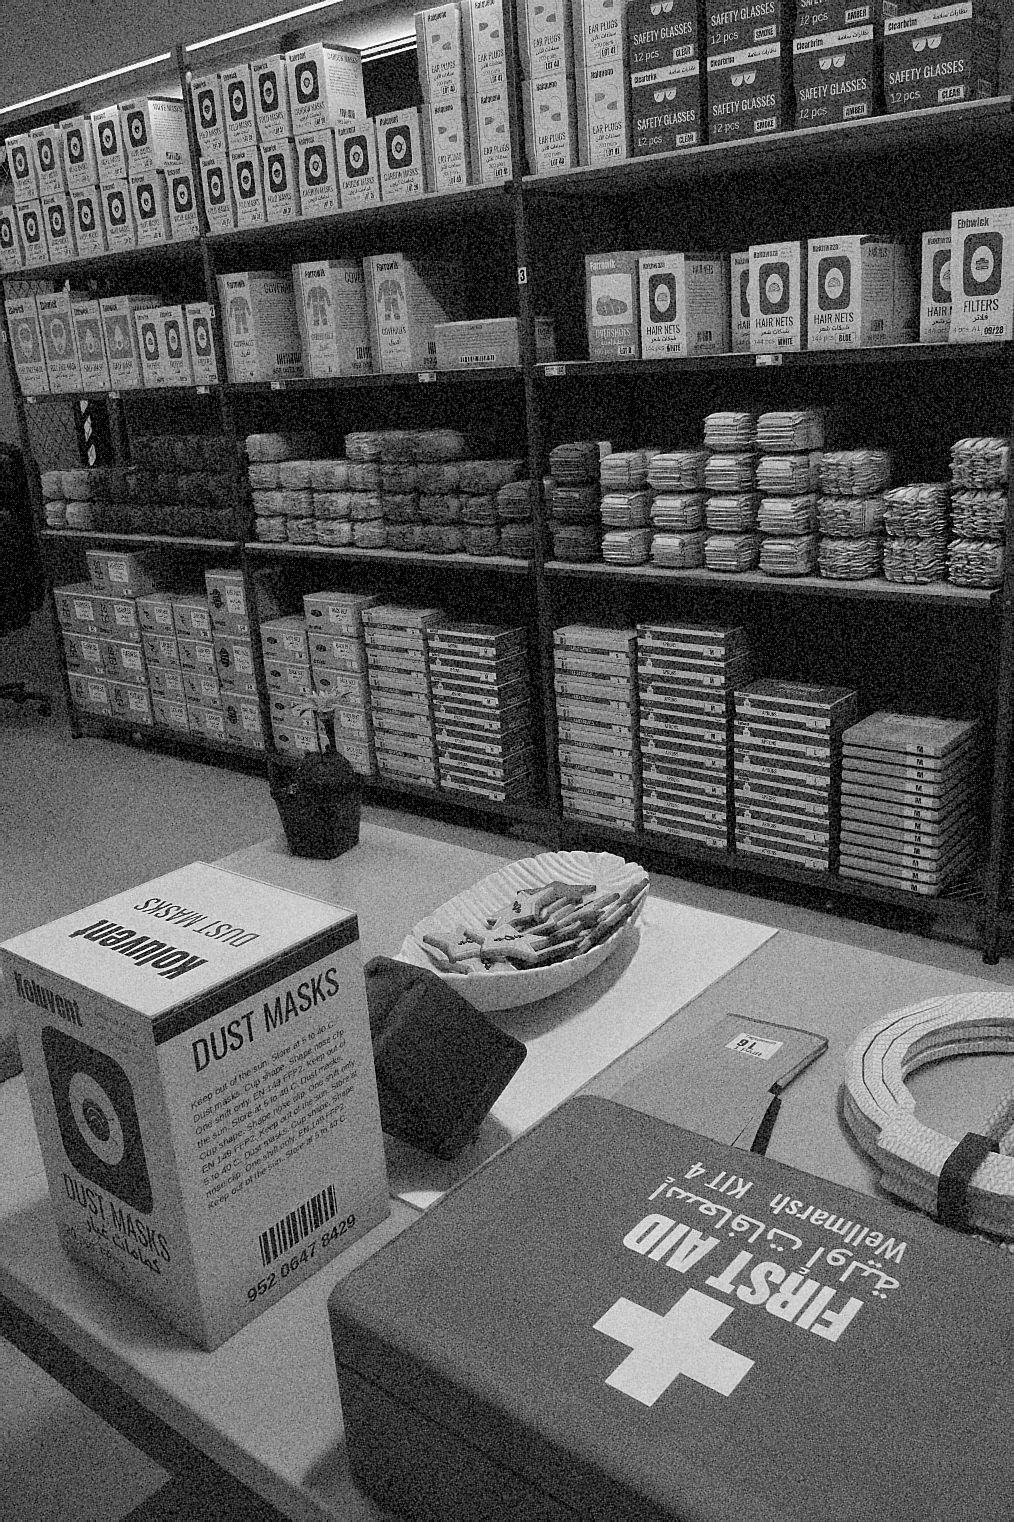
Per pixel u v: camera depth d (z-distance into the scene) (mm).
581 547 3195
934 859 2817
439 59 3046
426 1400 524
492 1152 824
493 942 979
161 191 3813
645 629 3131
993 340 2418
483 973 908
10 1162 852
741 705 3018
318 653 3923
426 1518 551
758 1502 441
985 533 2560
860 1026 950
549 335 3408
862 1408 477
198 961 665
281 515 3962
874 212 2943
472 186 3074
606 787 3345
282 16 3295
